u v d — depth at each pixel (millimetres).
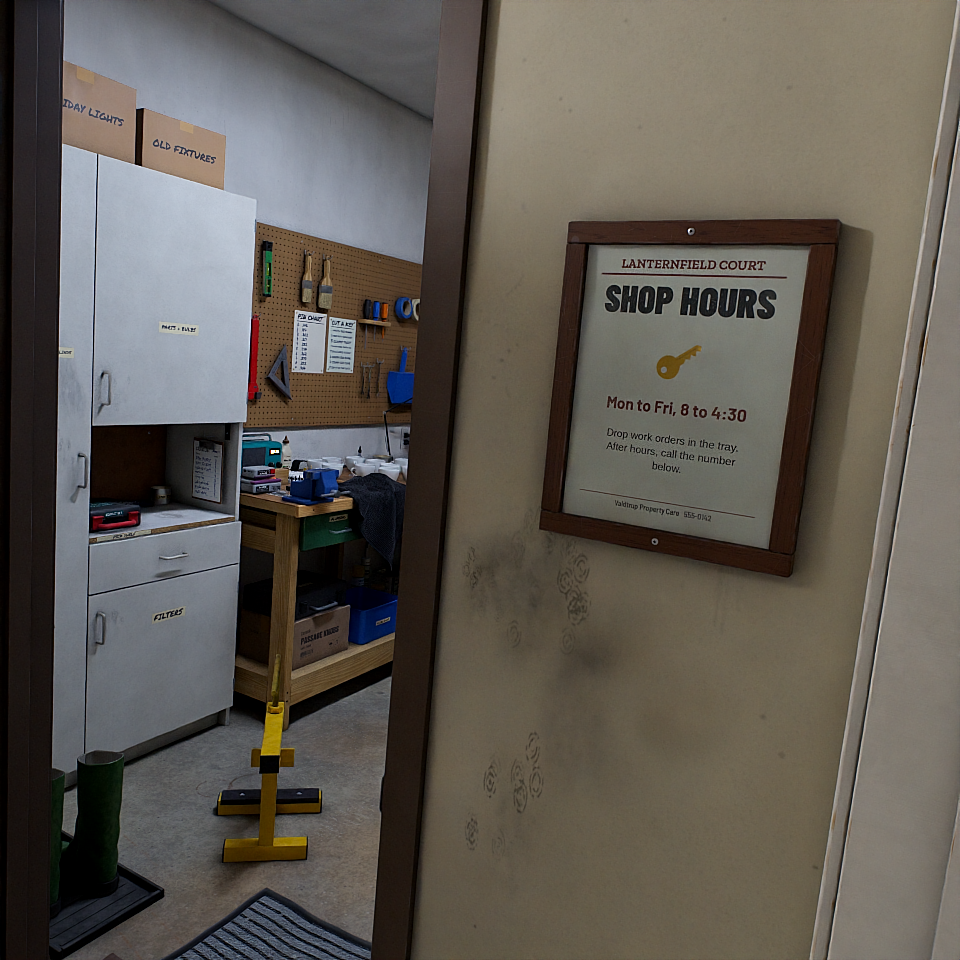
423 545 977
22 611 1558
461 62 904
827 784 778
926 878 549
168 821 2539
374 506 3406
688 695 840
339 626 3505
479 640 962
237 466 3064
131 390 2607
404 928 1036
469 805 986
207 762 2914
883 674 553
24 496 1530
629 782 880
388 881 1043
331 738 3175
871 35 713
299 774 2887
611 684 882
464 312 939
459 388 950
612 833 894
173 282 2685
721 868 836
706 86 786
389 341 4371
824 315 733
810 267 735
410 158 4338
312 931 2106
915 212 707
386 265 4258
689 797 847
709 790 836
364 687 3688
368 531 3406
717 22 777
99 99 2455
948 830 541
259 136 3444
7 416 1491
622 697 876
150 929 2071
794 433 752
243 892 2241
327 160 3809
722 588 814
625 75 825
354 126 3933
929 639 538
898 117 708
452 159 918
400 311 4326
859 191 727
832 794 776
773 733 800
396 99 4132
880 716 556
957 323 517
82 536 2532
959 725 533
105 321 2496
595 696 892
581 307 853
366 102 3982
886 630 551
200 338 2810
